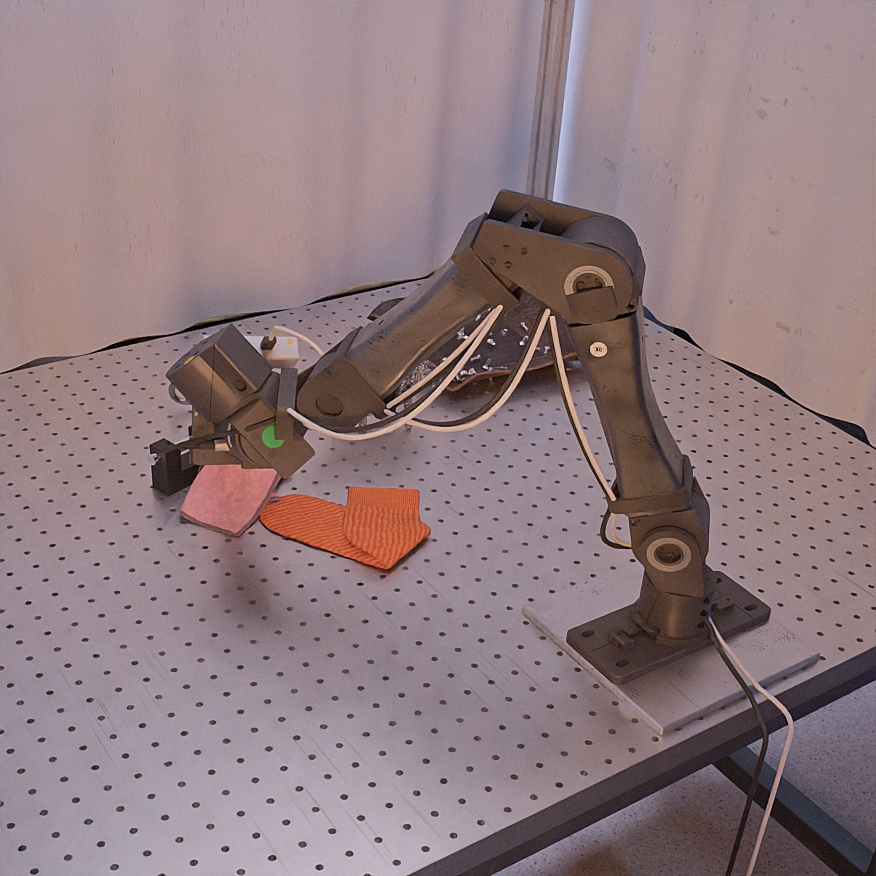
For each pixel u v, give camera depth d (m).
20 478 1.361
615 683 1.114
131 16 1.437
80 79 1.432
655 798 2.012
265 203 1.650
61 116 1.441
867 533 1.346
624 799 1.090
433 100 1.709
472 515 1.341
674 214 1.684
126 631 1.158
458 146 1.786
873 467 1.460
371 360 1.059
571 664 1.148
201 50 1.507
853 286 1.466
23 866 0.930
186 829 0.967
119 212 1.551
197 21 1.485
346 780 1.017
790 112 1.476
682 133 1.636
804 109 1.460
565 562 1.278
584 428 1.509
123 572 1.232
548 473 1.417
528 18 1.737
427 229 1.812
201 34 1.497
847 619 1.221
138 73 1.473
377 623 1.185
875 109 1.374
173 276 1.623
